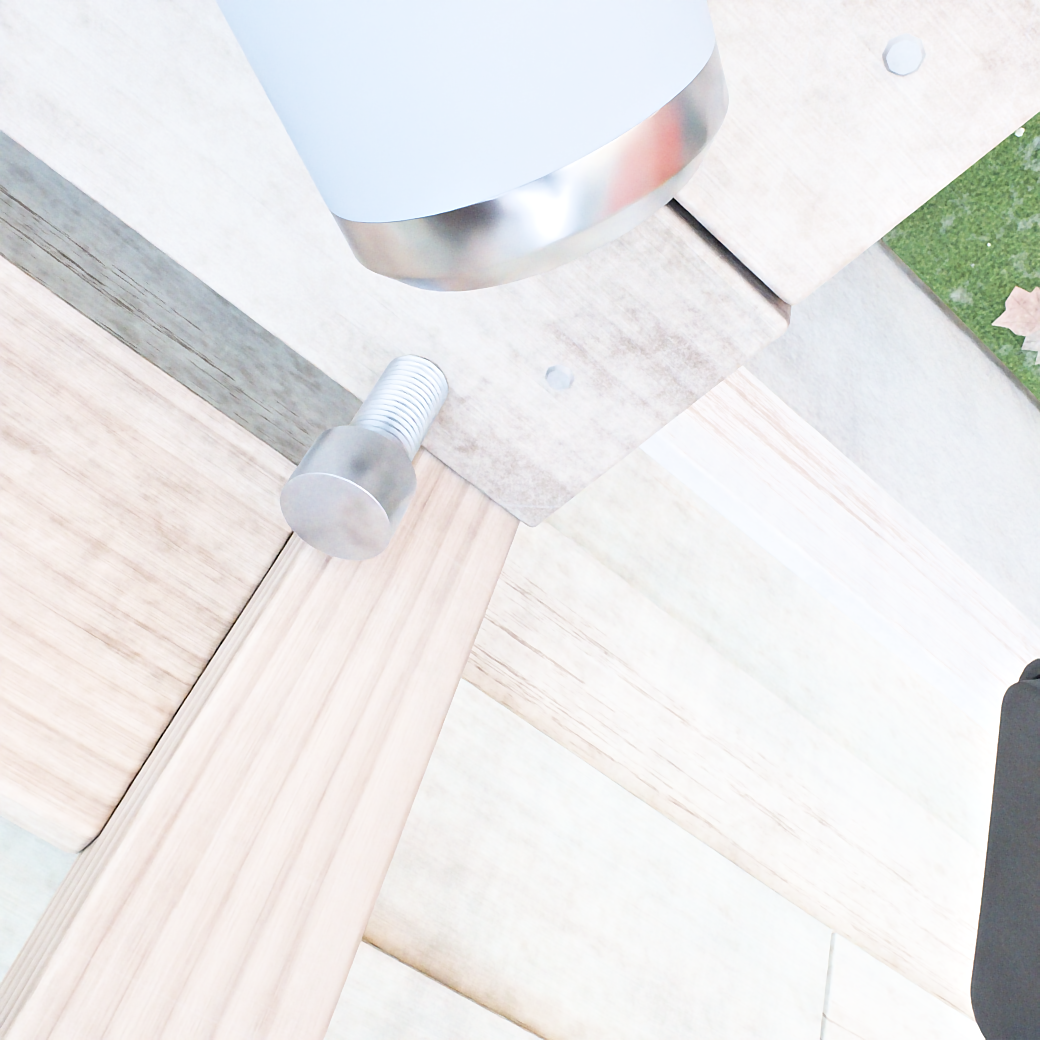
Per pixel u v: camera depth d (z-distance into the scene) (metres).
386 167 0.149
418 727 0.249
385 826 0.229
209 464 0.292
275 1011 0.194
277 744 0.223
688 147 0.156
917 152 0.203
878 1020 0.457
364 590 0.260
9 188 0.381
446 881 0.355
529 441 0.285
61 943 0.177
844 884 0.499
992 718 0.660
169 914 0.190
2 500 0.247
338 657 0.244
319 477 0.225
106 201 0.264
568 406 0.273
